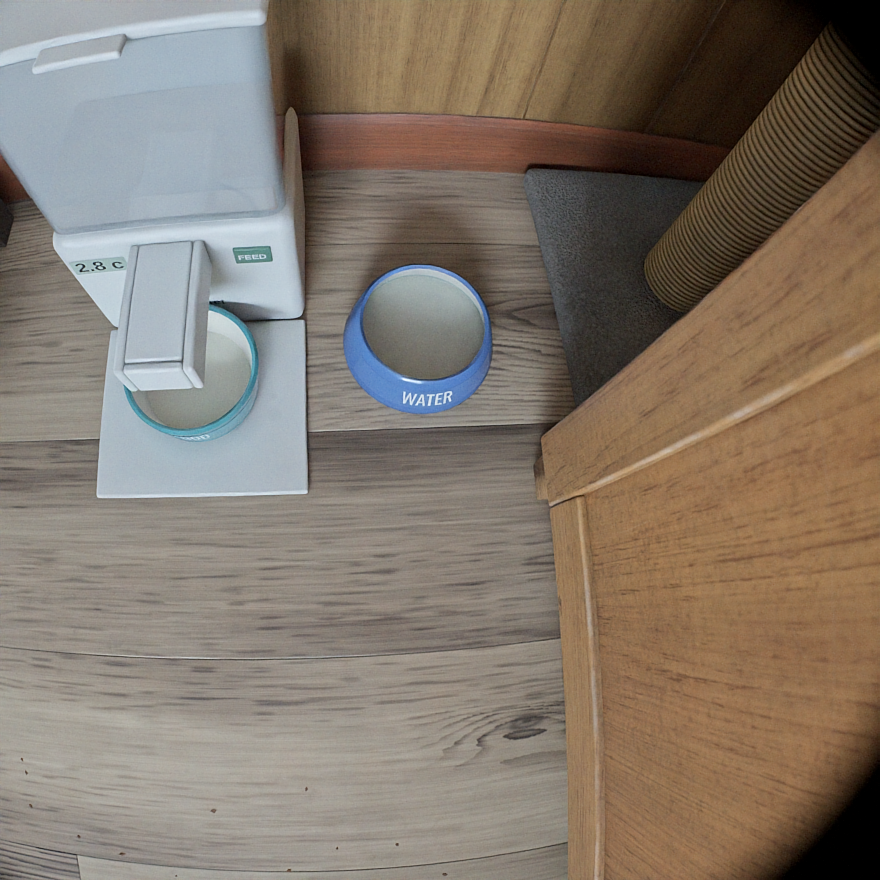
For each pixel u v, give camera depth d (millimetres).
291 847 415
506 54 467
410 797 434
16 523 484
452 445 528
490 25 434
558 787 440
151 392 507
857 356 138
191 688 453
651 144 569
